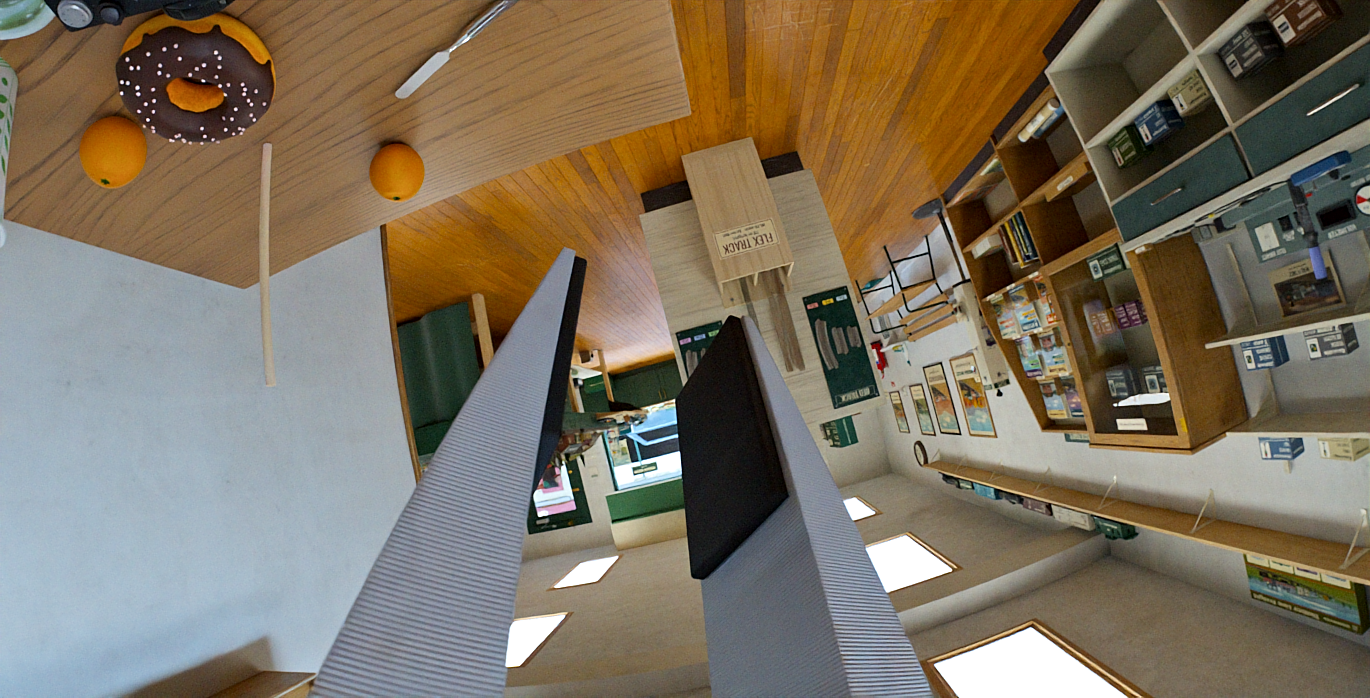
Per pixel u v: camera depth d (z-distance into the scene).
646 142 1.886
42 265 0.290
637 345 6.022
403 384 0.878
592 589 5.600
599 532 8.171
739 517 0.054
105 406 0.338
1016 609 2.431
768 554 0.050
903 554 4.021
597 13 0.329
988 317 3.126
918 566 3.640
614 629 4.119
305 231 0.477
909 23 1.453
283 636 0.466
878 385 2.049
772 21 1.361
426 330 2.932
